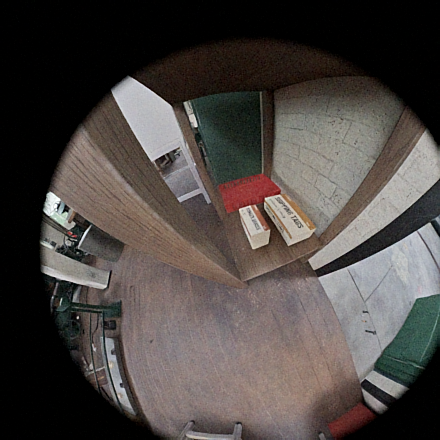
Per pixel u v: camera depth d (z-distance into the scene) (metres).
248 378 0.362
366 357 0.282
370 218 0.212
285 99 0.209
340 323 0.459
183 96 0.132
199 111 0.289
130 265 0.792
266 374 0.371
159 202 0.057
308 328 0.485
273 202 0.457
